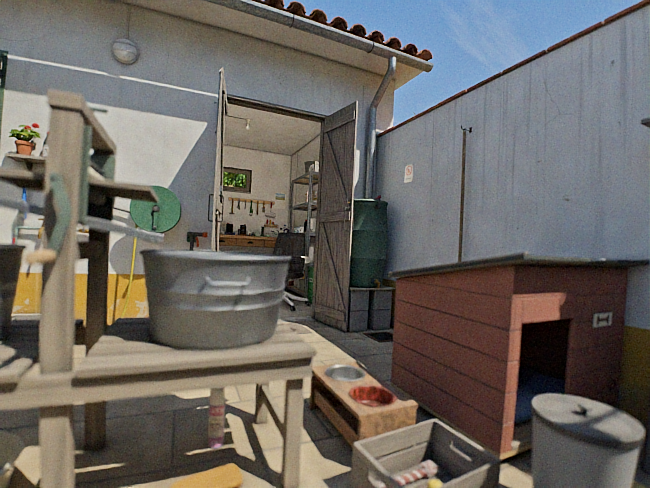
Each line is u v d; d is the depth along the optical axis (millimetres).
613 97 1537
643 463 1081
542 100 1876
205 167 2835
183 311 873
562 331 1660
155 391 797
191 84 2766
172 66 2700
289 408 970
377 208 2946
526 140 1966
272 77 3054
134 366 761
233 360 857
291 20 2664
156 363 782
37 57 2314
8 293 853
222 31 2856
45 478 721
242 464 1083
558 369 1666
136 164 2615
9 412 1274
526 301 1118
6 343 837
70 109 728
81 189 783
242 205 6021
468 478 848
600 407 878
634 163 1455
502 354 1109
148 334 1012
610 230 1541
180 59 2723
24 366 703
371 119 3397
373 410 1114
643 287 1409
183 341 887
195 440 1201
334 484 1012
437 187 2674
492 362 1144
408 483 1016
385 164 3388
